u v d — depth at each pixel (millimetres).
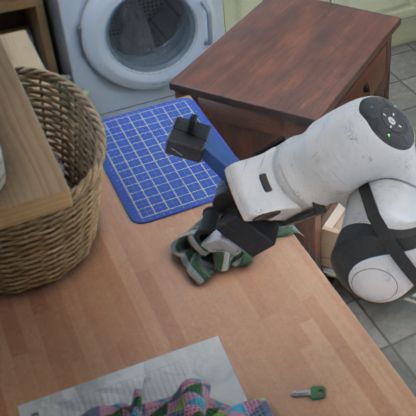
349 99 2309
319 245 2366
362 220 868
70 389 1195
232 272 1394
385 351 2417
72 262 1365
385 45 2507
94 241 1449
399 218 864
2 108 906
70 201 804
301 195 910
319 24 2470
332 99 2136
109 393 1190
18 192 790
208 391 1182
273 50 2337
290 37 2401
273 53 2324
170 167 1621
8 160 831
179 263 1409
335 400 1189
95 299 1338
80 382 1206
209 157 930
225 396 1190
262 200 895
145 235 1465
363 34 2425
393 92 3572
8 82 950
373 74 2460
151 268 1398
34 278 1330
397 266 840
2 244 1228
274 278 1385
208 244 997
